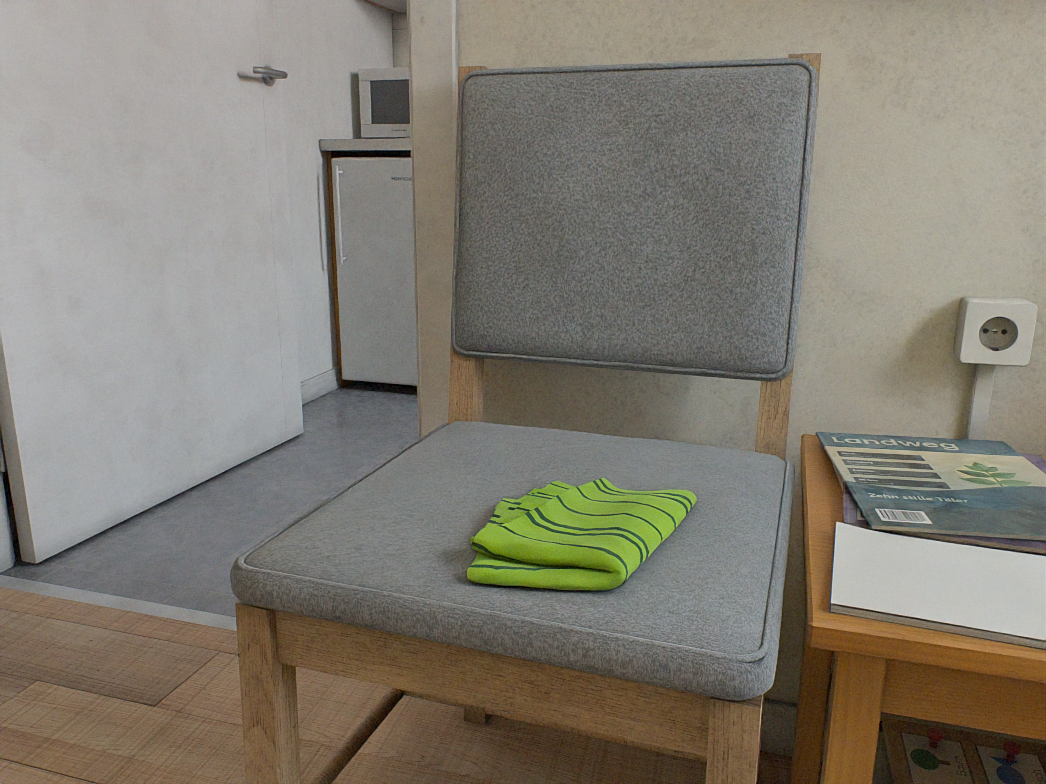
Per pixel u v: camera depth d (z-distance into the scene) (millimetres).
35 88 1633
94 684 1335
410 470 903
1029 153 931
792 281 932
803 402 1068
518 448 967
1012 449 944
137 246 1913
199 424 2161
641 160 963
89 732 1221
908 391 1028
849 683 633
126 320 1901
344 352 3114
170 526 1933
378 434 2625
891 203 984
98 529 1877
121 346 1893
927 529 732
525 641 612
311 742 1202
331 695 1311
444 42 1079
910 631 592
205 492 2140
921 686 625
